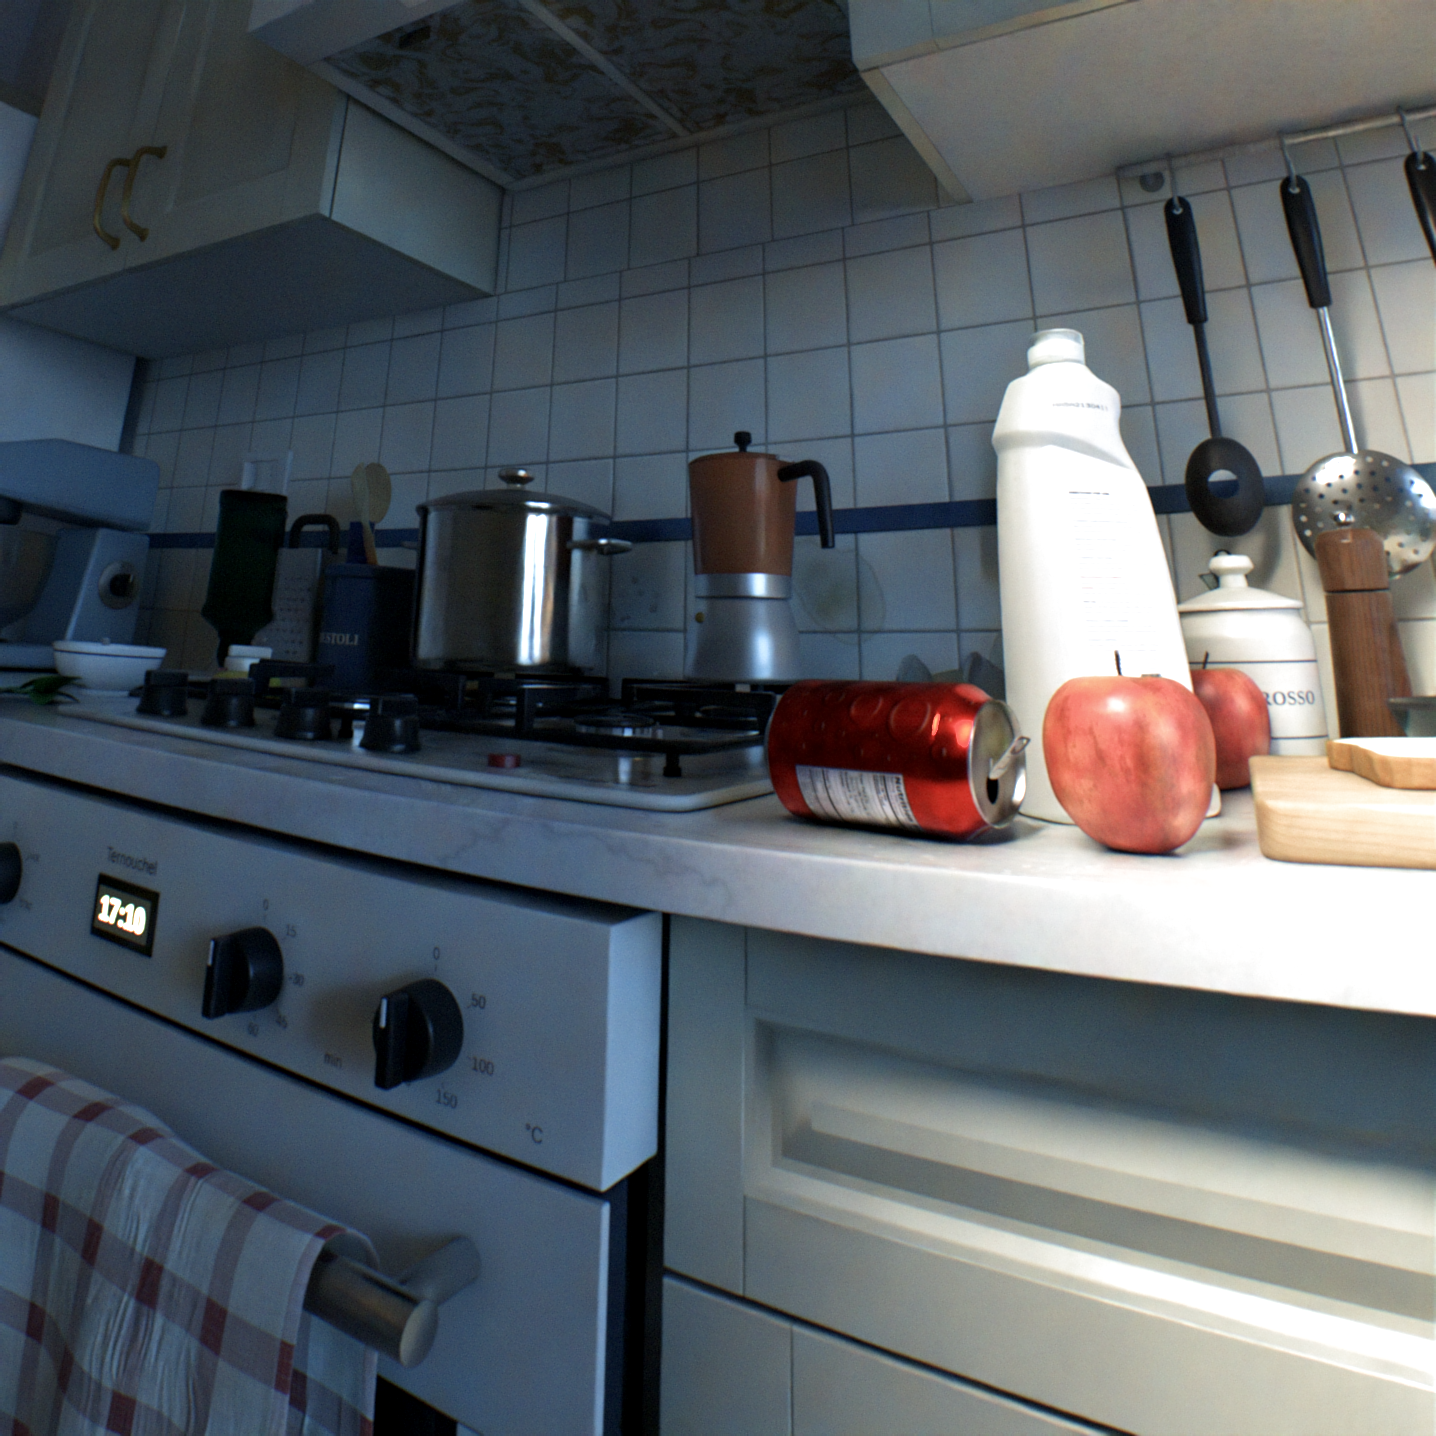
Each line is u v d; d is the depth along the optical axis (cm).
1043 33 78.9
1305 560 80.8
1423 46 77.2
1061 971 32.5
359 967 47.3
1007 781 42.5
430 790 52.7
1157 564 50.5
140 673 103.1
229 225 126.9
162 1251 39.8
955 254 107.6
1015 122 92.3
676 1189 39.8
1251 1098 31.2
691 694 68.6
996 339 102.1
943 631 95.3
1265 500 83.6
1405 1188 28.6
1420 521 73.0
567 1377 35.7
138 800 64.3
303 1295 35.9
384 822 49.8
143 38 160.0
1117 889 32.5
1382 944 28.1
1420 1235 27.7
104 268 141.5
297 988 48.8
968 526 97.4
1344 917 28.9
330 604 117.5
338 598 117.1
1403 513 73.5
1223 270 92.1
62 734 66.6
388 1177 42.6
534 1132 39.9
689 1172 39.8
